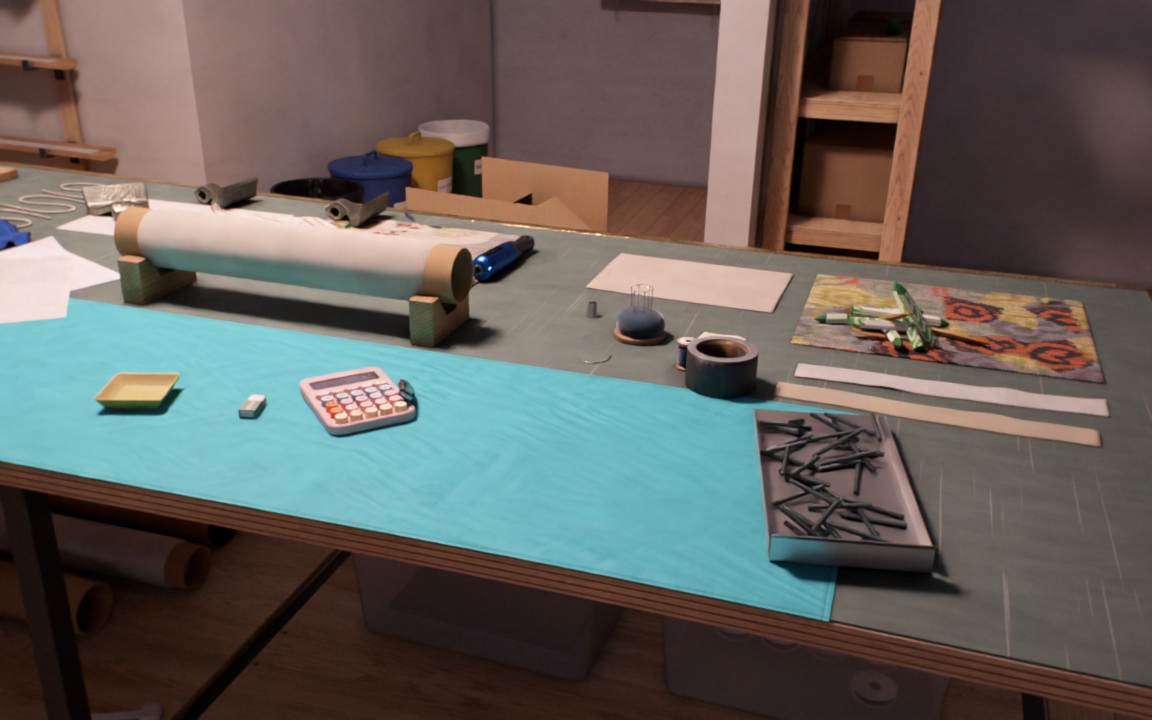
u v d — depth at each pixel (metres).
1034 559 1.189
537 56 6.259
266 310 1.820
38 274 1.948
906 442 1.431
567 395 1.536
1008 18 4.515
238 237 1.756
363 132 5.011
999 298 1.939
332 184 4.392
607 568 1.147
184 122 3.907
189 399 1.500
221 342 1.686
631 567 1.150
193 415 1.456
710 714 1.942
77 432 1.406
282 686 1.988
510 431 1.431
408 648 2.089
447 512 1.243
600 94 6.231
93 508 2.430
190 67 3.816
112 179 2.565
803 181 3.675
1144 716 1.017
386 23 5.088
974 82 4.640
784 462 1.339
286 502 1.257
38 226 2.213
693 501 1.276
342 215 2.291
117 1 3.804
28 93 4.059
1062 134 4.618
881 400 1.544
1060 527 1.250
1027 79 4.578
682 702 1.968
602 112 6.267
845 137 3.682
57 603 1.547
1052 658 1.037
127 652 2.070
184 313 1.798
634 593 1.138
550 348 1.697
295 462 1.344
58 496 2.455
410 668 2.036
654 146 6.250
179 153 3.963
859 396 1.554
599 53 6.146
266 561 2.346
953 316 1.853
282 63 4.333
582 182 3.481
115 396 1.491
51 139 4.107
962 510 1.278
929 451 1.410
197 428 1.422
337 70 4.729
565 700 1.965
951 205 4.853
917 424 1.480
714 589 1.118
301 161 4.550
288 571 2.314
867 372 1.633
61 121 4.063
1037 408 1.532
